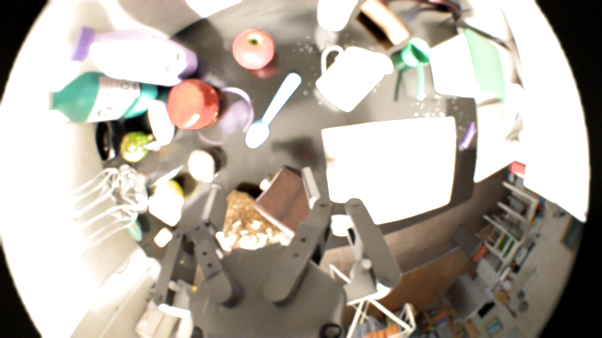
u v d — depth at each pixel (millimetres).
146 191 363
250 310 58
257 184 337
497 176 1146
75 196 231
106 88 143
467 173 303
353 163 303
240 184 339
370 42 239
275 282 61
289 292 57
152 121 278
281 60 263
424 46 198
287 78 269
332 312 53
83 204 260
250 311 58
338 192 315
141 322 891
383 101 275
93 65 142
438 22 191
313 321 51
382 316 1862
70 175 218
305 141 307
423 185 315
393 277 56
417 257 1524
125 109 223
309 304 58
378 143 294
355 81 207
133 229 405
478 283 1572
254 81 277
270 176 331
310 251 73
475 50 111
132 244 433
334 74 212
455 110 260
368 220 85
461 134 275
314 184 119
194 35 243
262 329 51
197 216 372
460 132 274
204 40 248
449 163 292
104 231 324
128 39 98
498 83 117
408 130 282
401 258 1522
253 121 300
